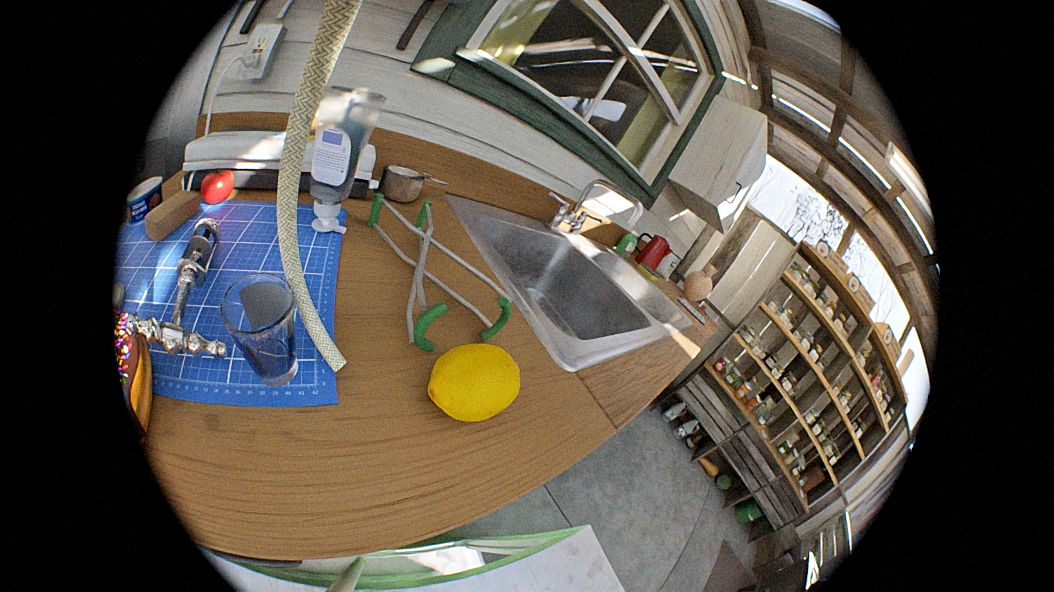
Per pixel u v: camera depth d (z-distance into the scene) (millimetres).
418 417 144
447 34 299
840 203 723
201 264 81
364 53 256
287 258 92
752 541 692
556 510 834
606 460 1179
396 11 212
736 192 854
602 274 656
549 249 728
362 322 177
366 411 126
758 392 1342
